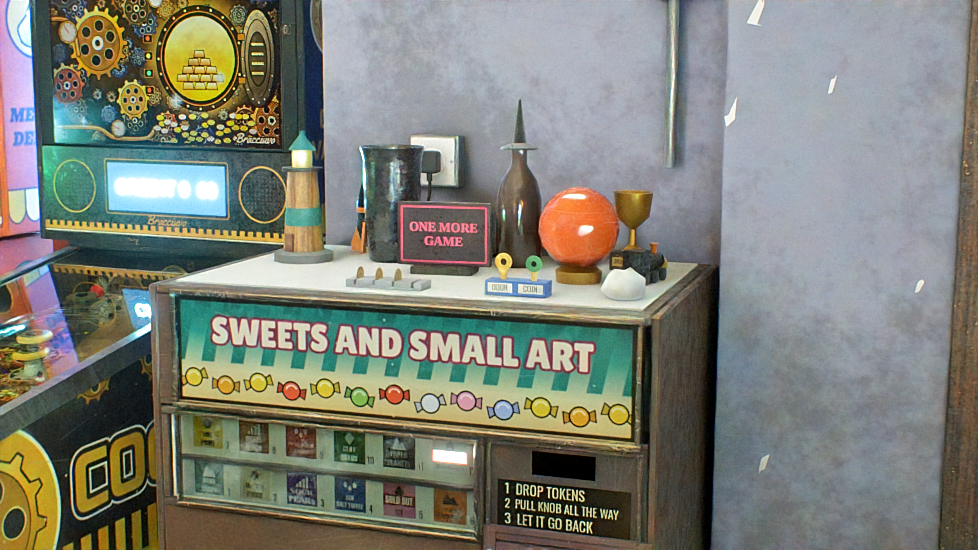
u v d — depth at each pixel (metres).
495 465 1.800
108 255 3.116
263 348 1.882
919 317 1.956
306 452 1.900
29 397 2.139
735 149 2.008
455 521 1.838
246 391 1.901
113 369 2.325
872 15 1.915
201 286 1.918
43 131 2.997
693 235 2.199
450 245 2.016
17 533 2.129
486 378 1.776
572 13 2.211
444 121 2.313
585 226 1.881
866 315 1.981
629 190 2.087
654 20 2.168
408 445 1.845
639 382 1.700
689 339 1.918
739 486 2.083
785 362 2.031
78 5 2.907
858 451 2.014
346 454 1.879
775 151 1.989
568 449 1.756
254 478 1.935
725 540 2.104
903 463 1.995
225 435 1.941
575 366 1.733
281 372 1.878
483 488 1.811
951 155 1.908
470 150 2.305
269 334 1.875
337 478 1.889
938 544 1.996
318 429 1.888
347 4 2.340
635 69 2.190
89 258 3.053
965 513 1.965
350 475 1.867
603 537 1.762
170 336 1.940
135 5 2.846
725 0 2.126
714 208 2.181
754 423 2.060
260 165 2.778
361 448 1.870
